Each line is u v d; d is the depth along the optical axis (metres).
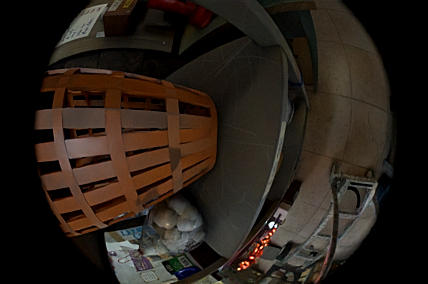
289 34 0.146
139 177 0.061
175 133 0.081
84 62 0.104
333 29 0.226
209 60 0.121
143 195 0.064
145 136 0.063
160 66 0.284
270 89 0.075
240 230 0.112
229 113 0.109
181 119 0.083
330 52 0.362
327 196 0.491
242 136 0.100
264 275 0.738
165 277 0.452
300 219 0.646
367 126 0.241
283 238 0.741
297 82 0.139
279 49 0.061
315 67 0.241
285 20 0.107
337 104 0.441
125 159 0.053
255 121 0.089
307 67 0.414
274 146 0.078
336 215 0.176
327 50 0.376
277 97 0.072
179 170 0.088
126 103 0.151
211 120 0.109
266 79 0.076
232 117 0.106
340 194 0.279
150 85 0.066
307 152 0.660
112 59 0.173
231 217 0.123
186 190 0.221
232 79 0.100
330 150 0.513
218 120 0.121
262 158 0.087
